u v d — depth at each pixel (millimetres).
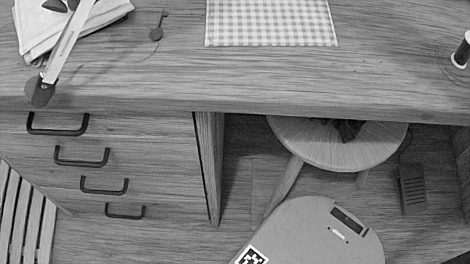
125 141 656
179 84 483
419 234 1152
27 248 1083
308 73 493
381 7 551
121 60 498
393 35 527
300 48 510
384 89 486
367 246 980
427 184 1226
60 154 718
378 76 495
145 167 756
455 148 1274
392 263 1114
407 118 499
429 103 479
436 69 504
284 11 537
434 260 1113
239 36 514
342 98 479
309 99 479
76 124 607
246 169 1241
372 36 524
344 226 1004
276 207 1030
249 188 1215
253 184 1220
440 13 555
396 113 489
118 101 487
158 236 1144
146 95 477
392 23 537
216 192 887
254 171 1239
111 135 643
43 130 558
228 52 505
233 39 512
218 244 1138
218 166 949
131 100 485
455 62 507
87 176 818
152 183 835
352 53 510
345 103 479
